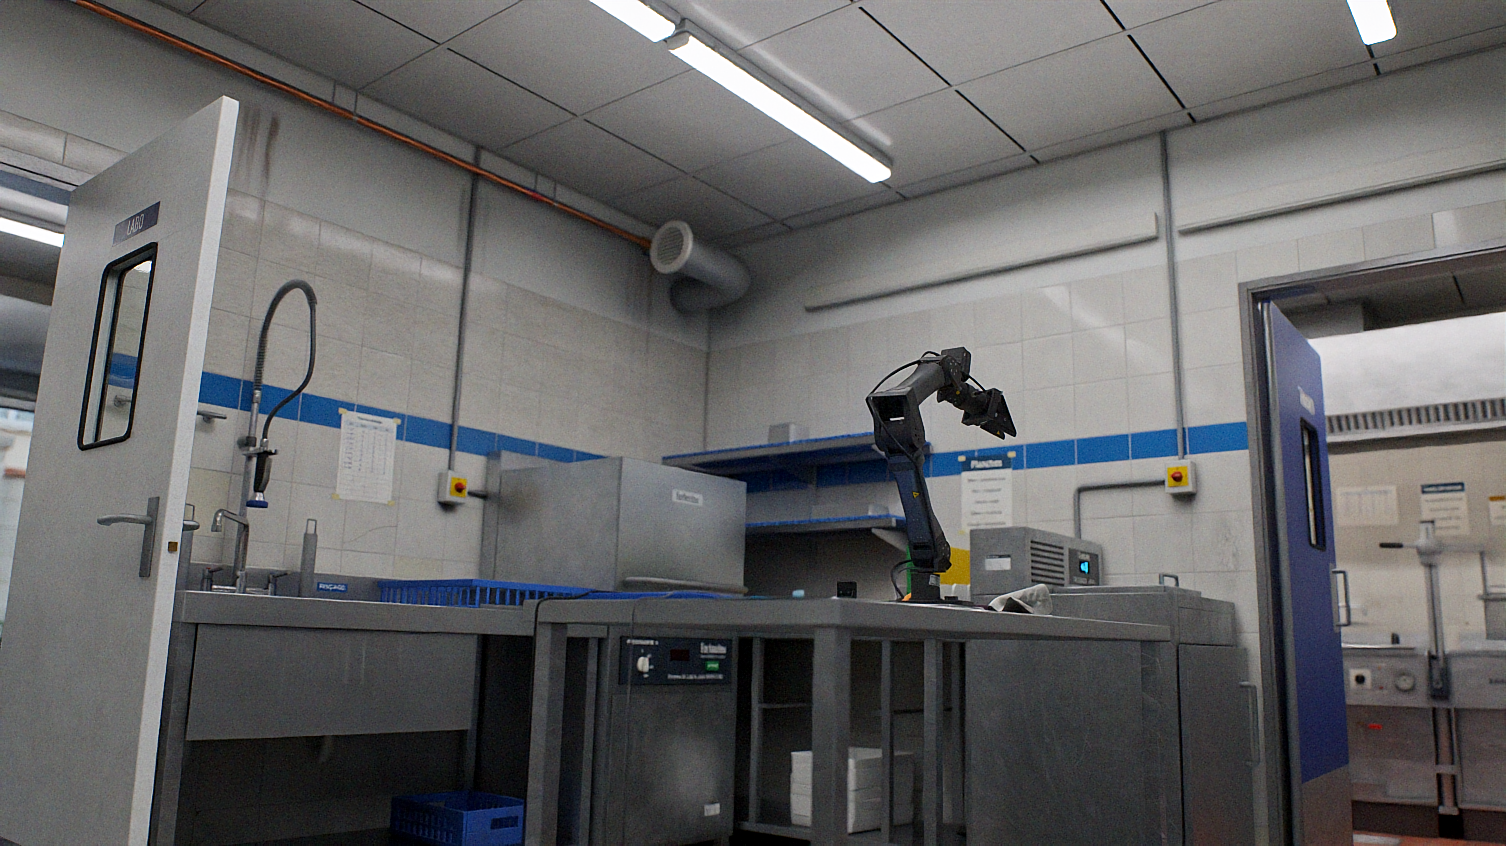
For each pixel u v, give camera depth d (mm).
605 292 4608
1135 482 3705
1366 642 5363
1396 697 4976
